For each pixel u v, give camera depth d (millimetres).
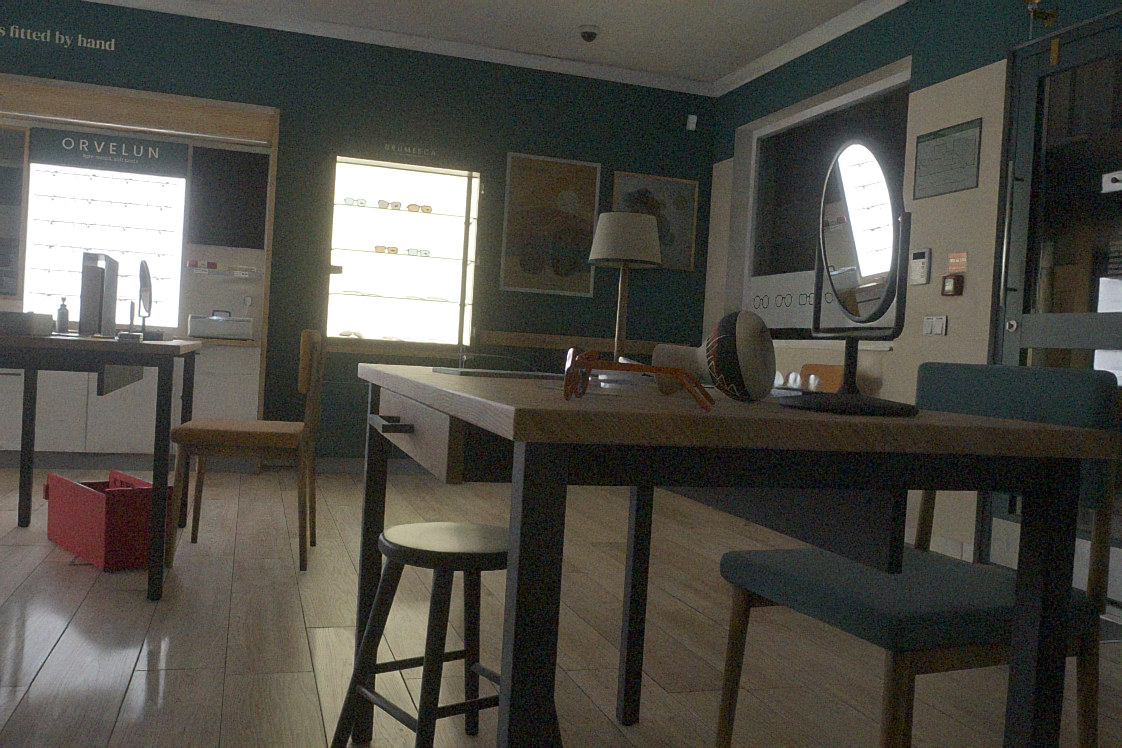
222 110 5392
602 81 6366
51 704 1971
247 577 3112
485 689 2229
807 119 5787
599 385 1443
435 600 1608
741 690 2327
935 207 4429
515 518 828
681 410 881
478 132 6120
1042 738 998
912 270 4526
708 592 3296
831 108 5517
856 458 918
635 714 2057
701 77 6433
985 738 2101
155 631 2496
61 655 2267
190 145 5578
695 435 825
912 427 894
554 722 1720
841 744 2025
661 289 6558
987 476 967
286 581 3094
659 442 815
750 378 1116
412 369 1689
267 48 5701
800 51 5590
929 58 4518
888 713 1304
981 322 4111
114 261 3486
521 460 819
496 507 4789
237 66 5653
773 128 6137
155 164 5482
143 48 5490
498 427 820
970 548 4103
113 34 5437
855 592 1401
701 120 6601
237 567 3236
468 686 1928
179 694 2075
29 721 1879
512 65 6171
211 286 5646
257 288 5727
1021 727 1008
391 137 5951
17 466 5069
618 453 841
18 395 5009
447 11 5452
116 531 3082
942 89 4420
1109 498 1475
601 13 5336
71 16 5366
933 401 1760
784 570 1526
